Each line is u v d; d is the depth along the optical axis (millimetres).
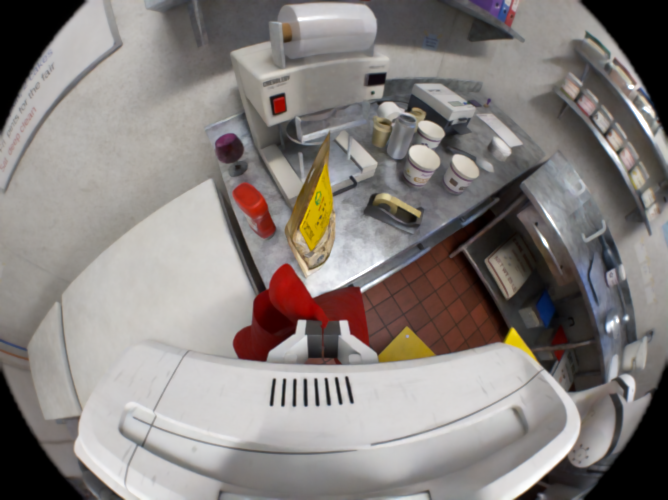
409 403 58
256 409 55
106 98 261
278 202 587
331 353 115
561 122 632
